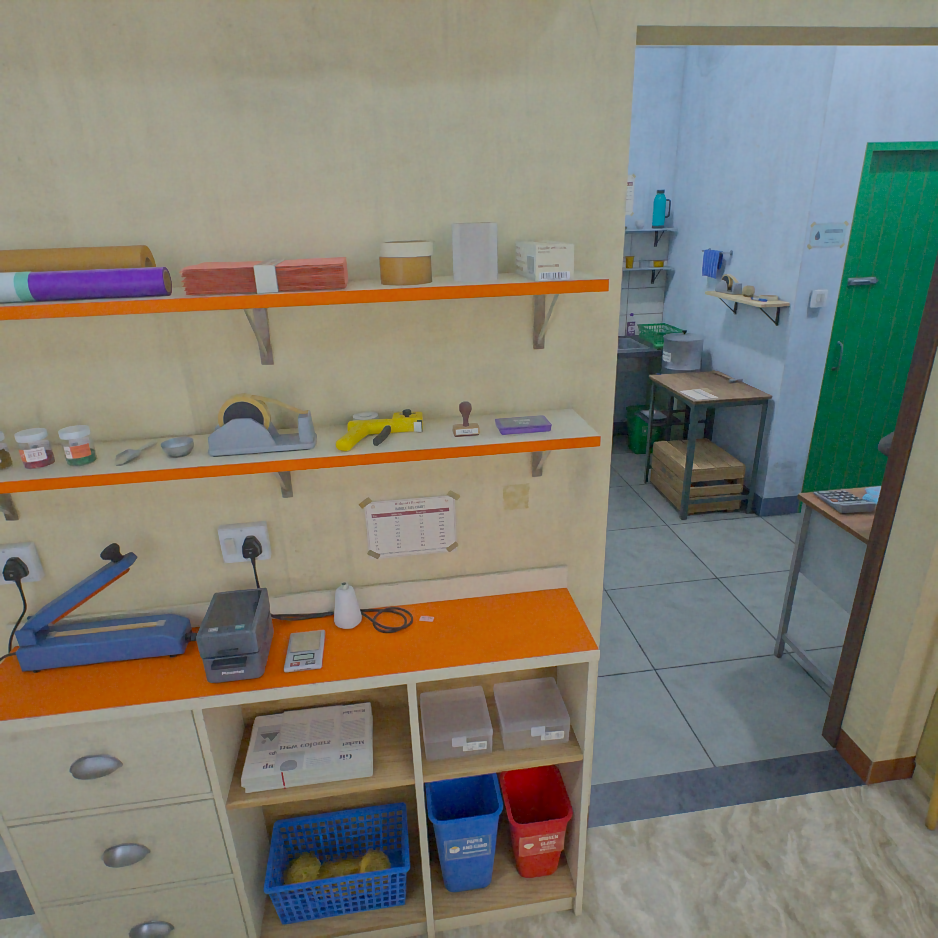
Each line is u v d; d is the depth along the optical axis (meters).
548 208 1.260
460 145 1.195
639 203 4.618
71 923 1.454
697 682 2.536
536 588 1.577
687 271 4.512
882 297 3.511
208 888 1.476
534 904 1.701
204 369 1.280
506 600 1.545
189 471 1.151
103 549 1.392
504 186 1.233
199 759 1.333
